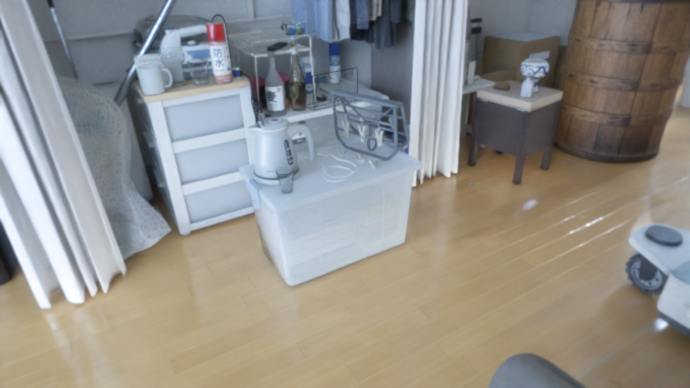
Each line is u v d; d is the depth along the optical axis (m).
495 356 1.291
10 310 1.517
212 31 1.614
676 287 1.259
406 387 1.208
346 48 2.572
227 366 1.286
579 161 2.430
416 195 2.145
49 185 1.347
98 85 1.891
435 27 1.927
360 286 1.576
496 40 2.891
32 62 1.278
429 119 2.142
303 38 2.413
